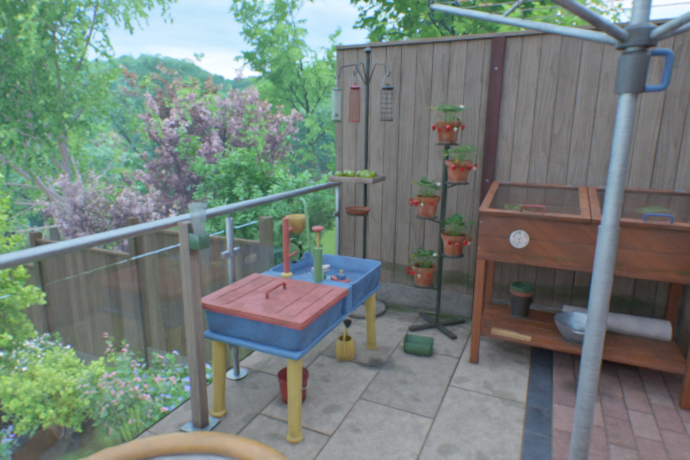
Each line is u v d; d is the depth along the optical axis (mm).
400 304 3282
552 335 2419
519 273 2885
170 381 3443
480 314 2398
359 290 2251
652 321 2385
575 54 2529
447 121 2712
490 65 2698
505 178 2811
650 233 2001
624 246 2052
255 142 17963
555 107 2620
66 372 4310
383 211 3197
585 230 2106
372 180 2695
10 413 3957
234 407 2071
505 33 2642
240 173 6815
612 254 1222
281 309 1812
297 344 1753
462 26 7585
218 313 1878
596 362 1291
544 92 2627
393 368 2416
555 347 2296
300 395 1823
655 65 2389
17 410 3939
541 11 6361
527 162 2740
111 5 9062
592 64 2505
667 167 2452
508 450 1807
